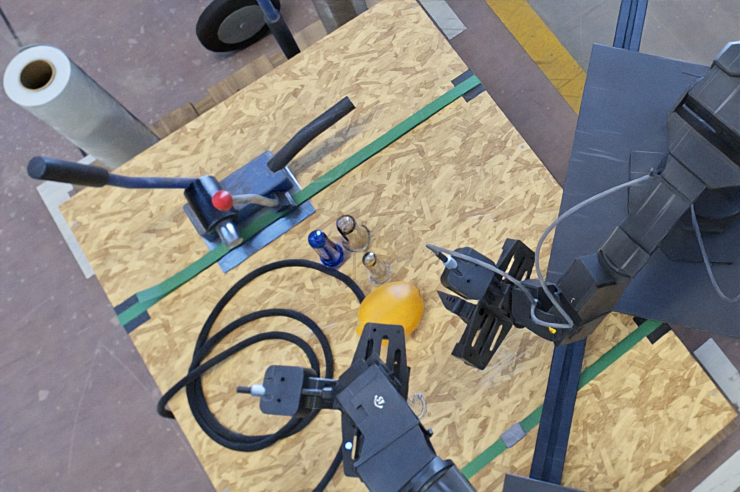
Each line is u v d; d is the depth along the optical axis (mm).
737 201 1132
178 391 1141
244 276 1207
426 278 1219
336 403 789
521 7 2125
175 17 2103
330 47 1347
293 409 848
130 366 1808
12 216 1919
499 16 2115
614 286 887
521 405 1159
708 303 1165
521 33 2099
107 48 2071
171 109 2016
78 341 1824
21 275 1873
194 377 1139
